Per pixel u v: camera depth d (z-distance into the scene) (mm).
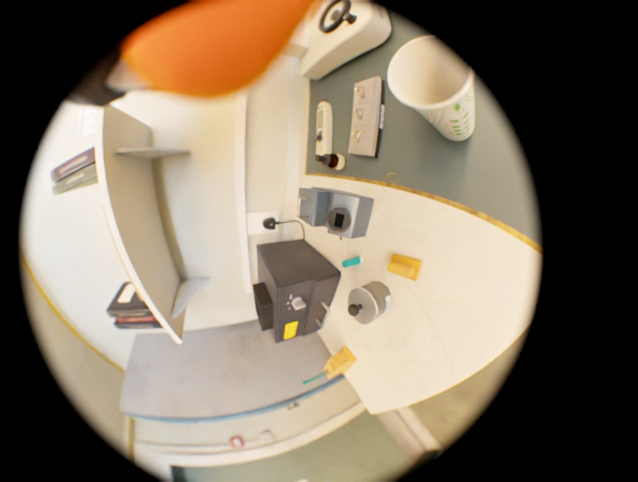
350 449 433
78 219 227
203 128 315
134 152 182
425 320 145
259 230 497
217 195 428
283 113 365
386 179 193
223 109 305
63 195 156
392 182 184
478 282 76
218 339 625
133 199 231
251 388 433
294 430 599
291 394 417
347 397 811
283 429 608
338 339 367
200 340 601
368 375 245
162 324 310
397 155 161
